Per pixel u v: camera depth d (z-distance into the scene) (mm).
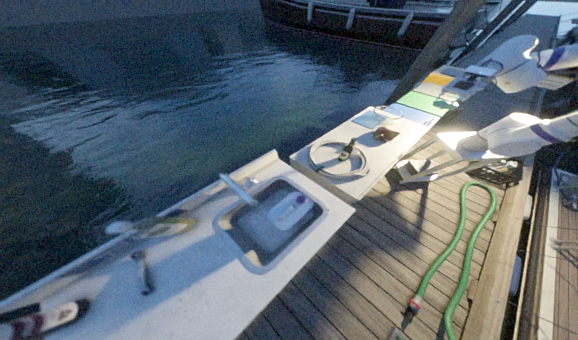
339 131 977
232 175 566
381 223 1313
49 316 334
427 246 1200
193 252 474
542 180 1663
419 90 1592
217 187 559
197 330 369
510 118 812
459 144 1042
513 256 1059
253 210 705
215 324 375
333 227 525
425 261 1136
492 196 1463
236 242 499
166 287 420
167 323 376
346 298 1000
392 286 1041
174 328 371
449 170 1690
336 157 832
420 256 1156
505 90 625
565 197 1468
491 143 819
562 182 1552
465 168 1216
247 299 405
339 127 1004
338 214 555
